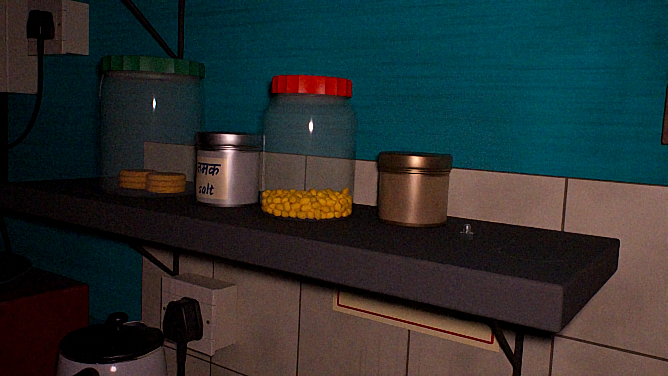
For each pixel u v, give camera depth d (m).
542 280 0.362
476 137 0.603
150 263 0.887
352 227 0.516
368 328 0.679
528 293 0.363
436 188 0.529
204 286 0.762
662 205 0.506
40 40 0.920
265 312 0.765
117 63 0.628
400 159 0.525
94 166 0.965
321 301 0.714
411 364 0.650
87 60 0.959
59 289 0.866
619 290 0.529
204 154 0.594
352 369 0.694
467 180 0.603
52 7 0.924
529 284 0.362
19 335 0.818
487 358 0.601
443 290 0.394
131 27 0.894
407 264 0.408
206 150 0.592
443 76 0.619
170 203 0.607
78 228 0.999
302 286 0.729
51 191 0.654
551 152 0.563
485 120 0.597
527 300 0.363
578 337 0.551
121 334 0.717
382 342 0.669
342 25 0.685
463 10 0.603
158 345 0.715
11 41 0.991
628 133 0.525
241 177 0.595
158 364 0.712
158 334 0.735
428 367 0.639
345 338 0.697
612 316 0.533
